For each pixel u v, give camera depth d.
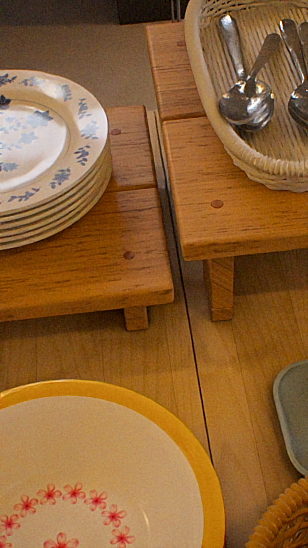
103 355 0.692
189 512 0.555
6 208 0.645
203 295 0.730
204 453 0.572
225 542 0.580
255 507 0.595
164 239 0.690
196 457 0.570
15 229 0.658
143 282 0.658
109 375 0.678
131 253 0.679
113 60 1.955
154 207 0.715
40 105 0.746
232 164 0.678
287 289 0.730
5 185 0.679
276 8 0.829
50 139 0.716
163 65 0.776
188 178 0.670
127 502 0.596
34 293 0.656
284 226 0.628
